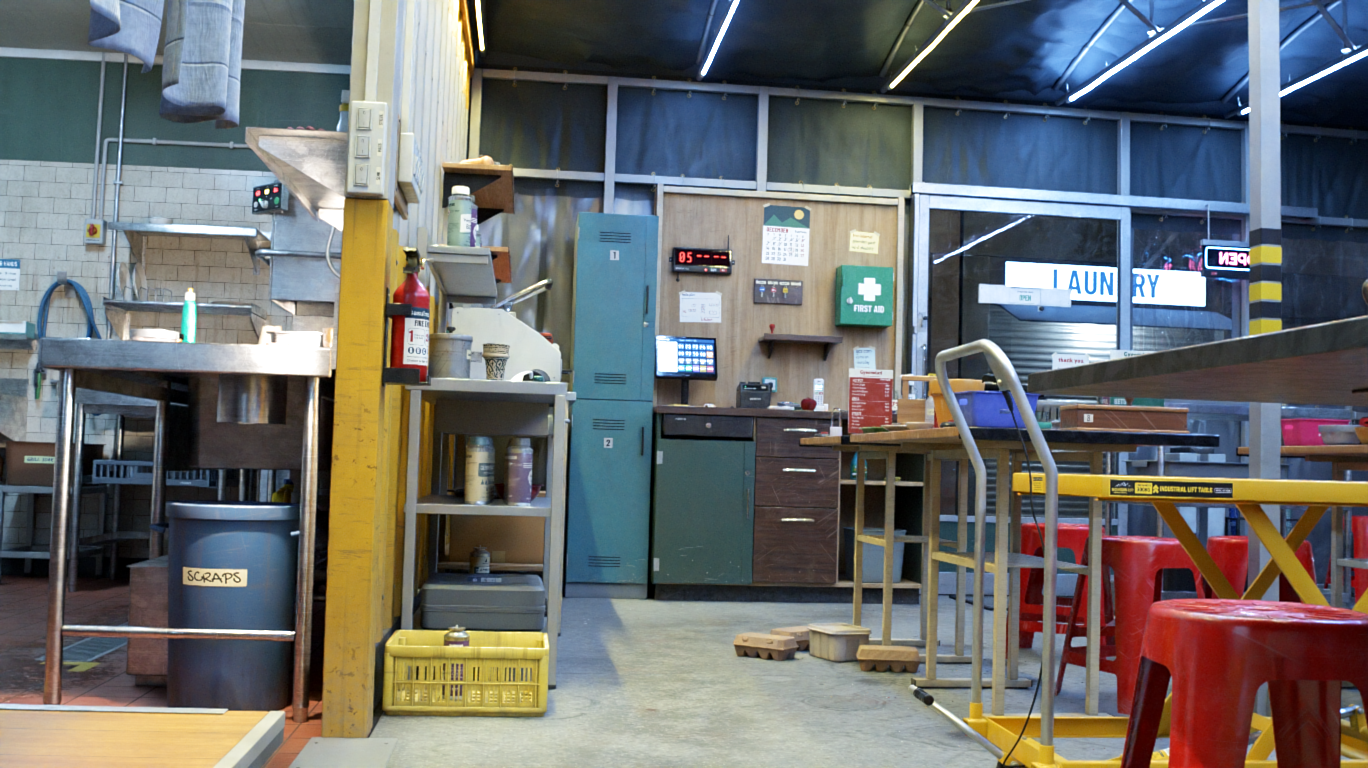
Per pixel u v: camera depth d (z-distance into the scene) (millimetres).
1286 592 3959
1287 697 1863
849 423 4251
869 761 2820
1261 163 3506
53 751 1554
